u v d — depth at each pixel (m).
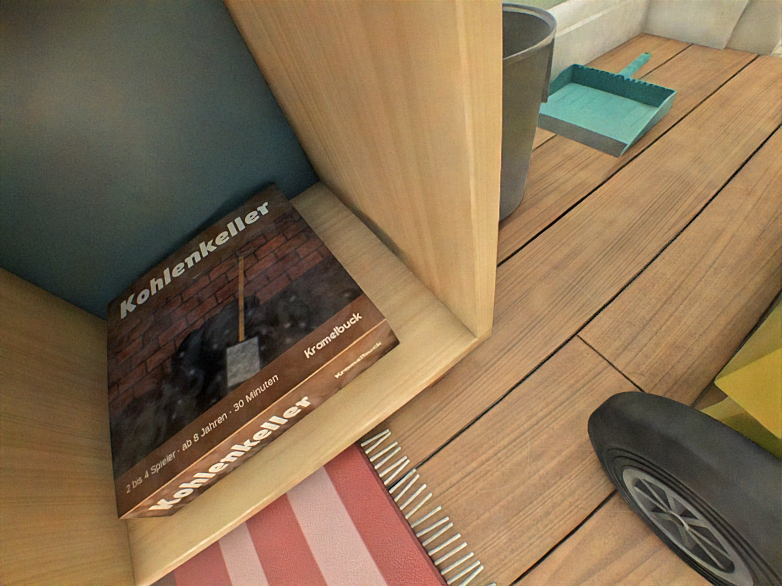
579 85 0.675
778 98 0.507
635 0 0.666
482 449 0.346
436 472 0.346
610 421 0.224
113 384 0.302
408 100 0.137
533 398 0.361
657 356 0.345
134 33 0.268
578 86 0.674
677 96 0.581
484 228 0.170
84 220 0.348
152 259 0.433
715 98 0.550
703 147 0.491
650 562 0.248
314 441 0.283
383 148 0.198
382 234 0.364
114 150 0.324
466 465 0.342
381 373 0.303
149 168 0.358
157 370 0.295
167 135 0.348
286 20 0.190
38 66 0.240
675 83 0.606
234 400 0.254
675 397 0.317
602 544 0.268
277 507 0.360
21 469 0.223
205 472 0.252
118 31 0.260
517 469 0.326
